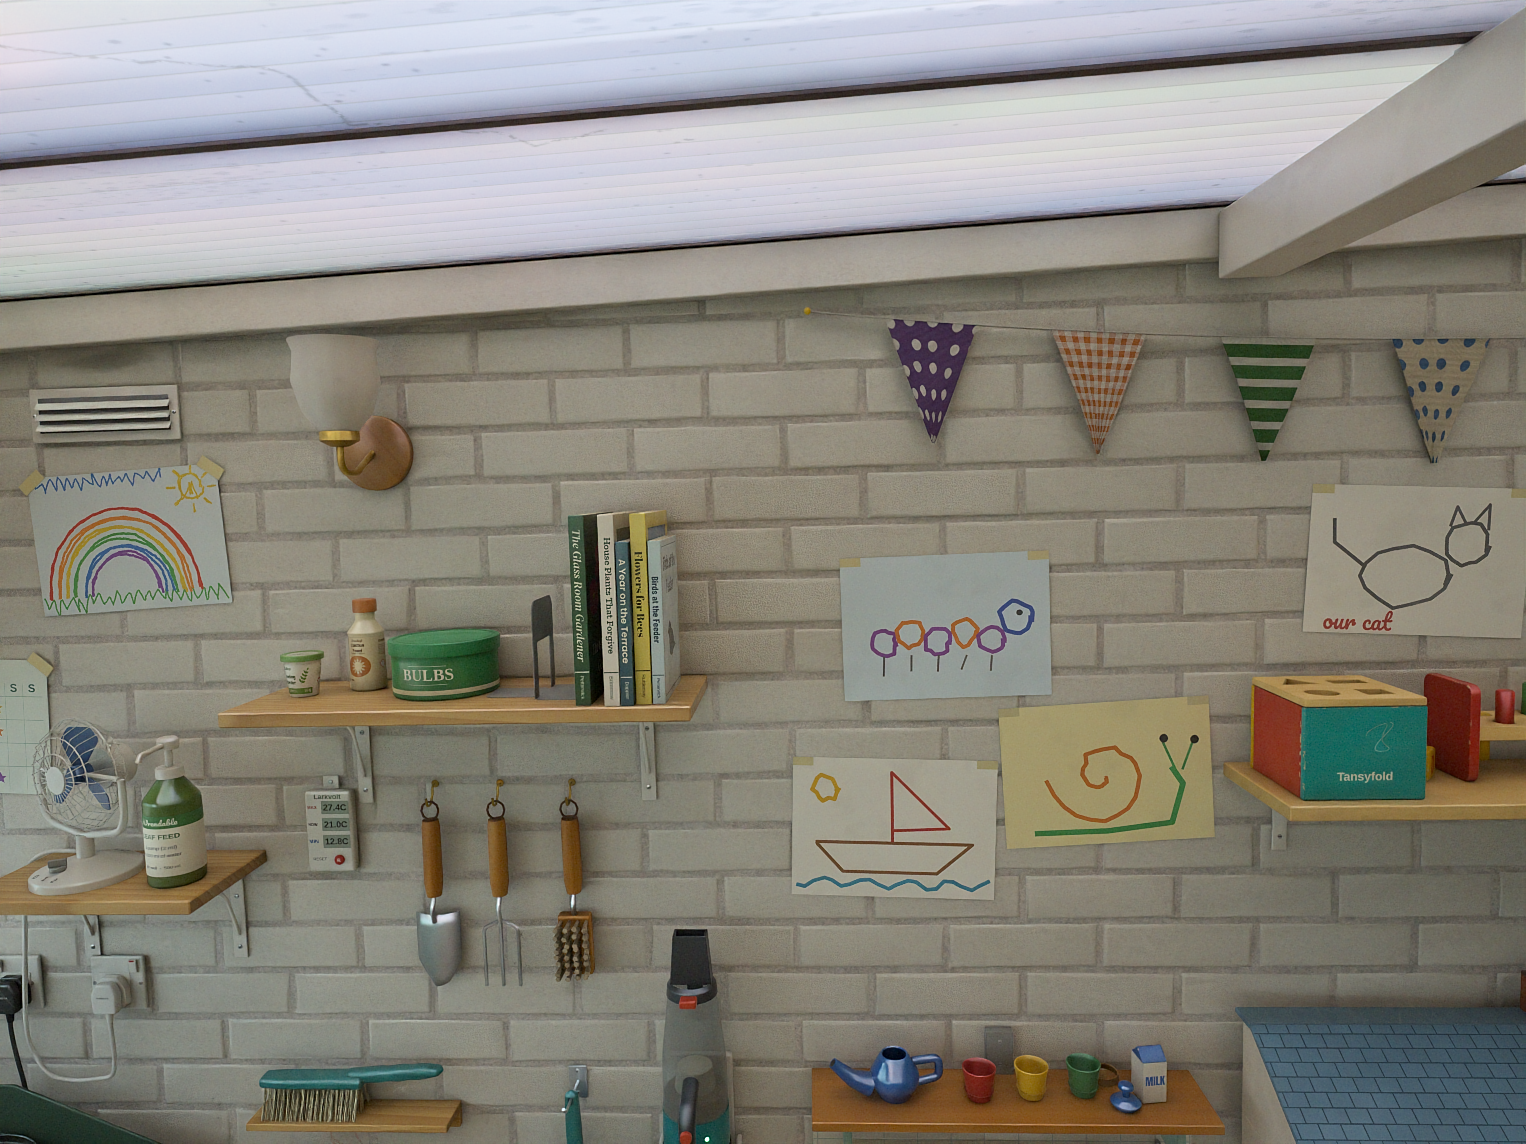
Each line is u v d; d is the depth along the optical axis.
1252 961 1.443
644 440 1.427
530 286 1.386
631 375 1.422
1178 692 1.417
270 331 1.428
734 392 1.413
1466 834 1.409
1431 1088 1.281
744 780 1.461
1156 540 1.399
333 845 1.481
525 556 1.451
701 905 1.478
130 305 1.419
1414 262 1.351
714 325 1.408
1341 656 1.398
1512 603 1.378
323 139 0.899
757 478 1.423
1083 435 1.393
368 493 1.454
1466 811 1.206
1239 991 1.446
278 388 1.451
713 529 1.434
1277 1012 1.395
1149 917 1.446
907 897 1.460
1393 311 1.356
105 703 1.505
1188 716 1.415
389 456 1.429
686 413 1.420
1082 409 1.365
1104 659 1.418
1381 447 1.372
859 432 1.409
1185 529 1.395
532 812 1.481
